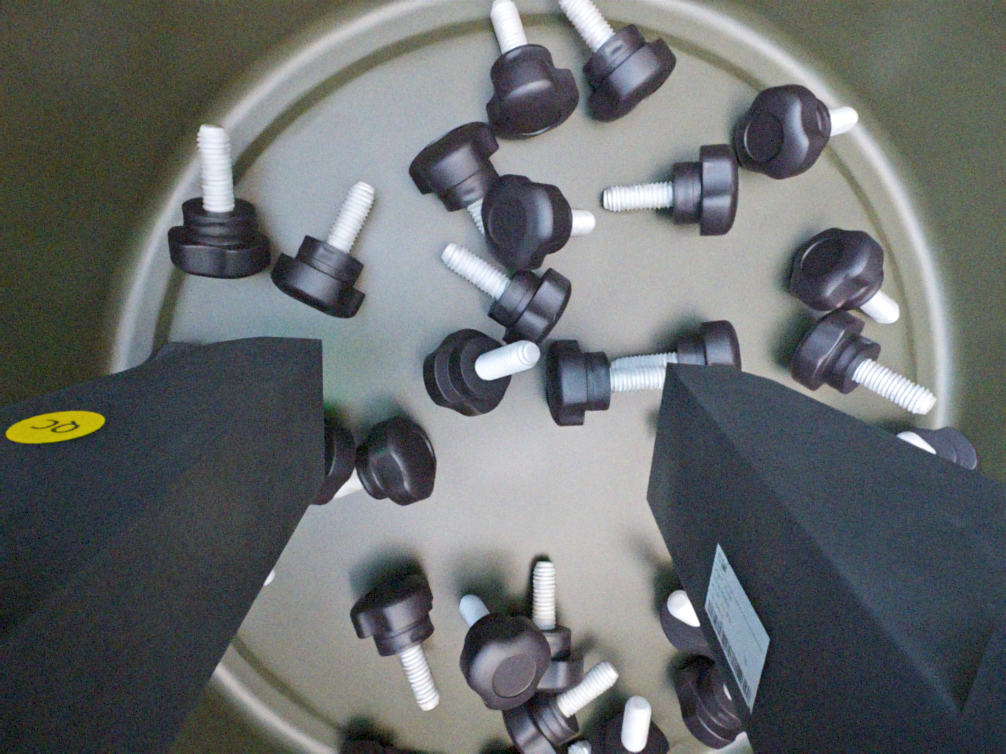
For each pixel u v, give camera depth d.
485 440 0.159
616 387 0.147
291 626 0.160
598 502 0.164
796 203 0.159
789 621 0.059
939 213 0.160
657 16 0.152
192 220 0.128
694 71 0.152
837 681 0.051
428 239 0.151
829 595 0.053
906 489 0.067
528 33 0.147
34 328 0.126
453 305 0.153
